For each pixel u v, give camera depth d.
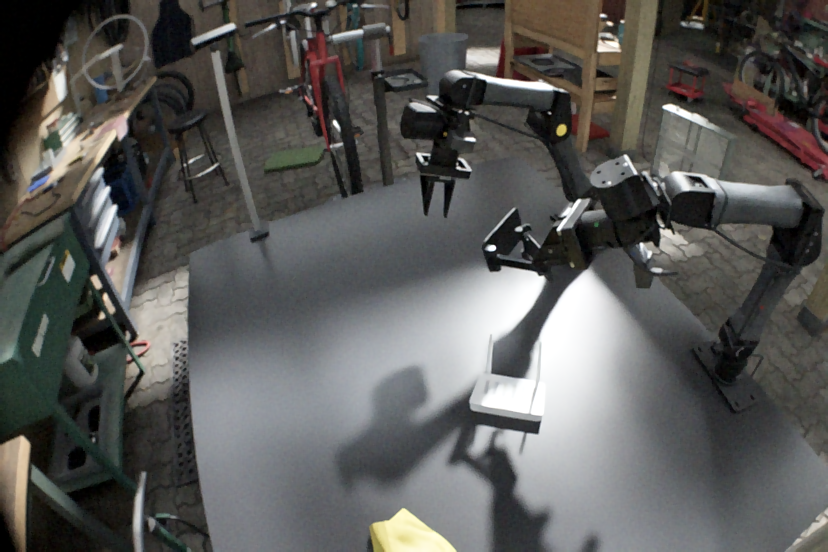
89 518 0.919
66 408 1.416
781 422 0.868
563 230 0.671
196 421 0.848
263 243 1.253
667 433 0.862
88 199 1.542
